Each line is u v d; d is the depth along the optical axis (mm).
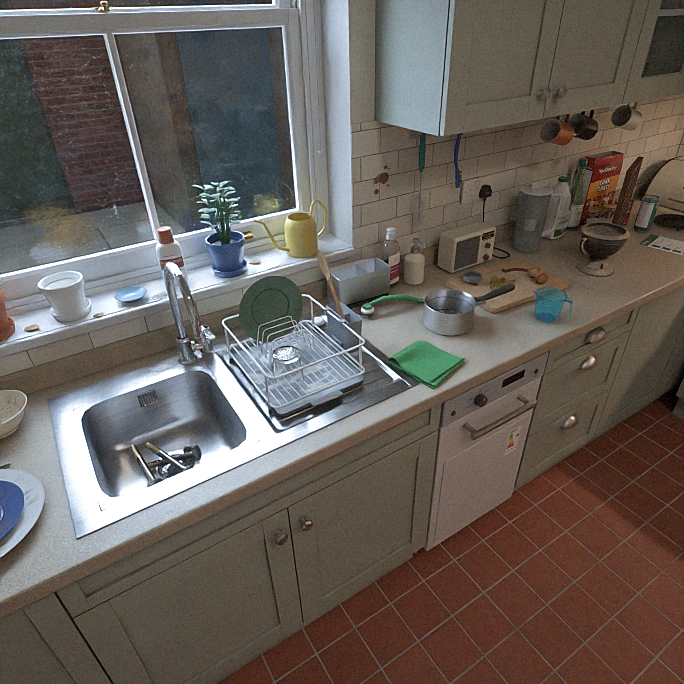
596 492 2136
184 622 1244
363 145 1572
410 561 1891
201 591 1224
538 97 1456
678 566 1849
